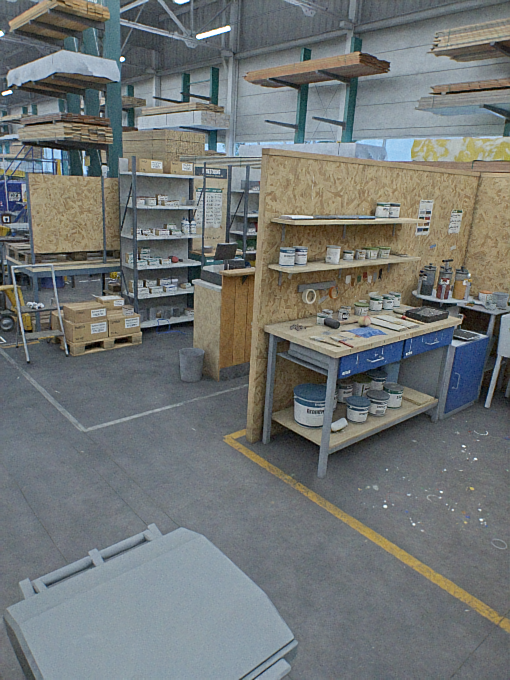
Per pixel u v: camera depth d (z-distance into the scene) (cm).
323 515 293.6
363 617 225.6
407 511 301.6
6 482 306.9
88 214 570.2
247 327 481.9
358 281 400.8
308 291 354.8
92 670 96.8
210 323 471.8
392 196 400.9
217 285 464.5
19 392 430.3
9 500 290.5
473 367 434.2
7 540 259.4
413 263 446.4
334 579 246.4
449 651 211.4
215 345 471.2
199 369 473.1
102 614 109.2
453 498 317.3
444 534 283.5
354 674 199.0
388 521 291.7
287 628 112.5
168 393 445.8
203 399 437.9
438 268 476.9
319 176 342.0
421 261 454.1
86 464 330.6
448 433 402.4
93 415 397.5
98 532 269.0
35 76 953.2
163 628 106.7
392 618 226.0
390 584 245.4
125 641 103.2
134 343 565.6
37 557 249.2
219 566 124.6
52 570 241.7
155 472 326.3
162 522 279.7
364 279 405.6
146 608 111.3
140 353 541.0
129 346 560.9
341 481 328.5
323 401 341.4
